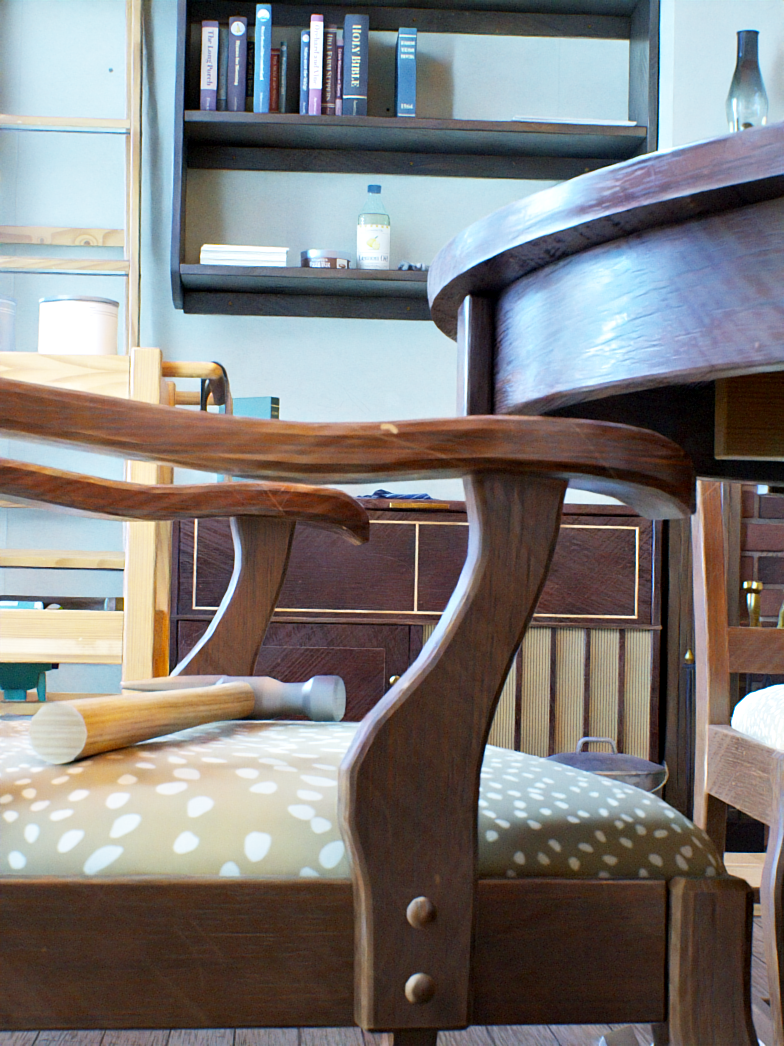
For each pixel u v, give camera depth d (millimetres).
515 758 1038
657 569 4135
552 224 962
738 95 4248
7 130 4418
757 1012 1725
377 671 4090
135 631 2671
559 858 920
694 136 4239
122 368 2692
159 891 885
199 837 902
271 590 1398
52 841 894
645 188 891
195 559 4078
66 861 892
